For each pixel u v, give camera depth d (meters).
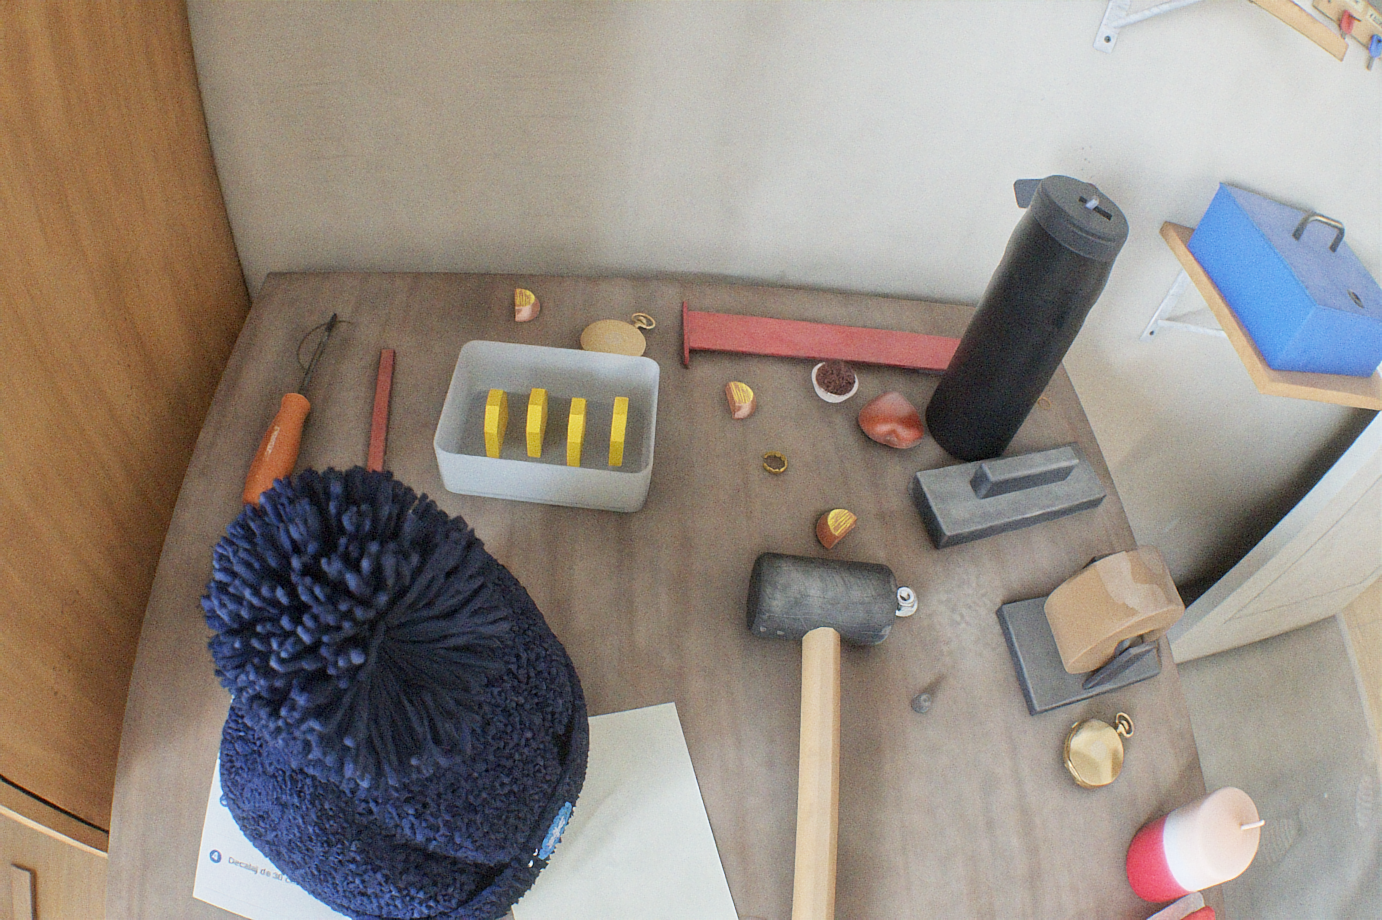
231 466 0.530
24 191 0.311
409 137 0.612
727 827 0.424
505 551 0.525
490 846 0.305
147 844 0.338
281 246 0.684
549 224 0.701
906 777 0.455
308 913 0.342
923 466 0.622
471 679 0.250
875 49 0.573
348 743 0.203
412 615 0.242
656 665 0.488
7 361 0.319
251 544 0.204
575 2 0.531
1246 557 1.046
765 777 0.447
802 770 0.428
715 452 0.604
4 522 0.317
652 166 0.660
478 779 0.300
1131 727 0.481
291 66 0.536
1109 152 0.646
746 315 0.708
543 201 0.680
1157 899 0.382
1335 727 1.265
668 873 0.400
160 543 0.540
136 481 0.500
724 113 0.621
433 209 0.675
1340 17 0.457
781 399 0.648
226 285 0.659
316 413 0.574
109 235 0.429
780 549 0.556
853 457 0.619
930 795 0.447
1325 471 1.176
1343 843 1.054
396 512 0.221
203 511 0.501
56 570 0.376
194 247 0.578
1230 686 1.337
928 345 0.703
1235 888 1.023
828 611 0.474
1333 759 1.207
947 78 0.593
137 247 0.475
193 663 0.427
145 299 0.500
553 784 0.354
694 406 0.630
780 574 0.478
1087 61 0.568
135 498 0.498
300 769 0.239
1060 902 0.397
